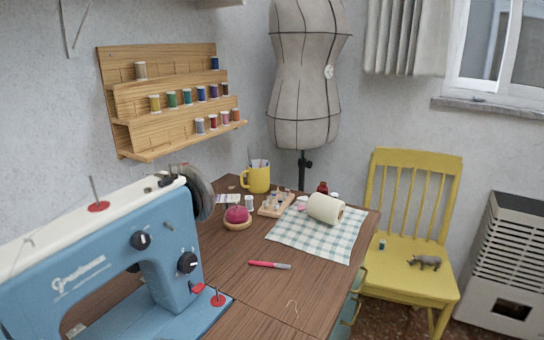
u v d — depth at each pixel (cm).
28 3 45.0
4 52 44.0
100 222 34.4
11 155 49.5
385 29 94.7
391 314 138.7
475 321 113.4
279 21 89.4
